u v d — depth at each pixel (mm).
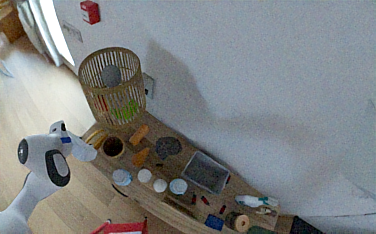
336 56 181
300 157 430
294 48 223
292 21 187
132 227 982
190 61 383
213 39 300
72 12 417
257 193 818
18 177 760
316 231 837
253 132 471
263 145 493
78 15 420
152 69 490
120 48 335
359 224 481
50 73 1335
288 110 336
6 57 966
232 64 328
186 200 661
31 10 589
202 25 283
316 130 324
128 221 1149
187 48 353
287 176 553
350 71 180
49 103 1217
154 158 691
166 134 767
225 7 228
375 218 362
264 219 758
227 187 764
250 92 362
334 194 456
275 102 342
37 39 1007
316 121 306
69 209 947
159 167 682
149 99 671
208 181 739
